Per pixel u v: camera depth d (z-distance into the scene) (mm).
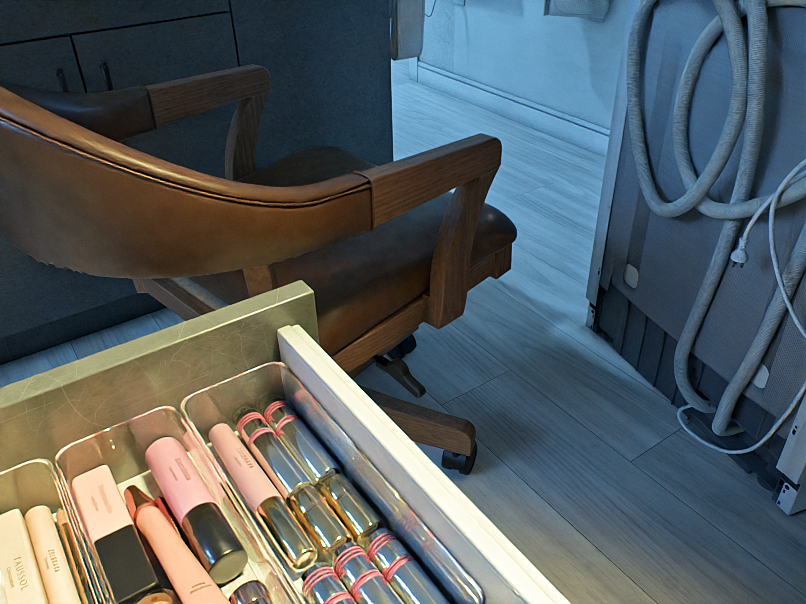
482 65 2860
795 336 1045
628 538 1133
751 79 944
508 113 2809
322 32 1561
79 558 385
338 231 785
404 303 1001
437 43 3057
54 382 389
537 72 2616
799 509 1154
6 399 378
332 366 428
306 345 443
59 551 383
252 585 353
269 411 467
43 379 392
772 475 1197
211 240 704
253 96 1252
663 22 1161
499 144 938
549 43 2518
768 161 1021
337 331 919
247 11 1442
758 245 1074
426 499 343
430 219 1064
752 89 948
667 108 1197
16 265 1408
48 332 1575
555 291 1750
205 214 686
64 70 1295
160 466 421
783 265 1037
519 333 1605
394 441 371
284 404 471
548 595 296
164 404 435
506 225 1103
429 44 3107
